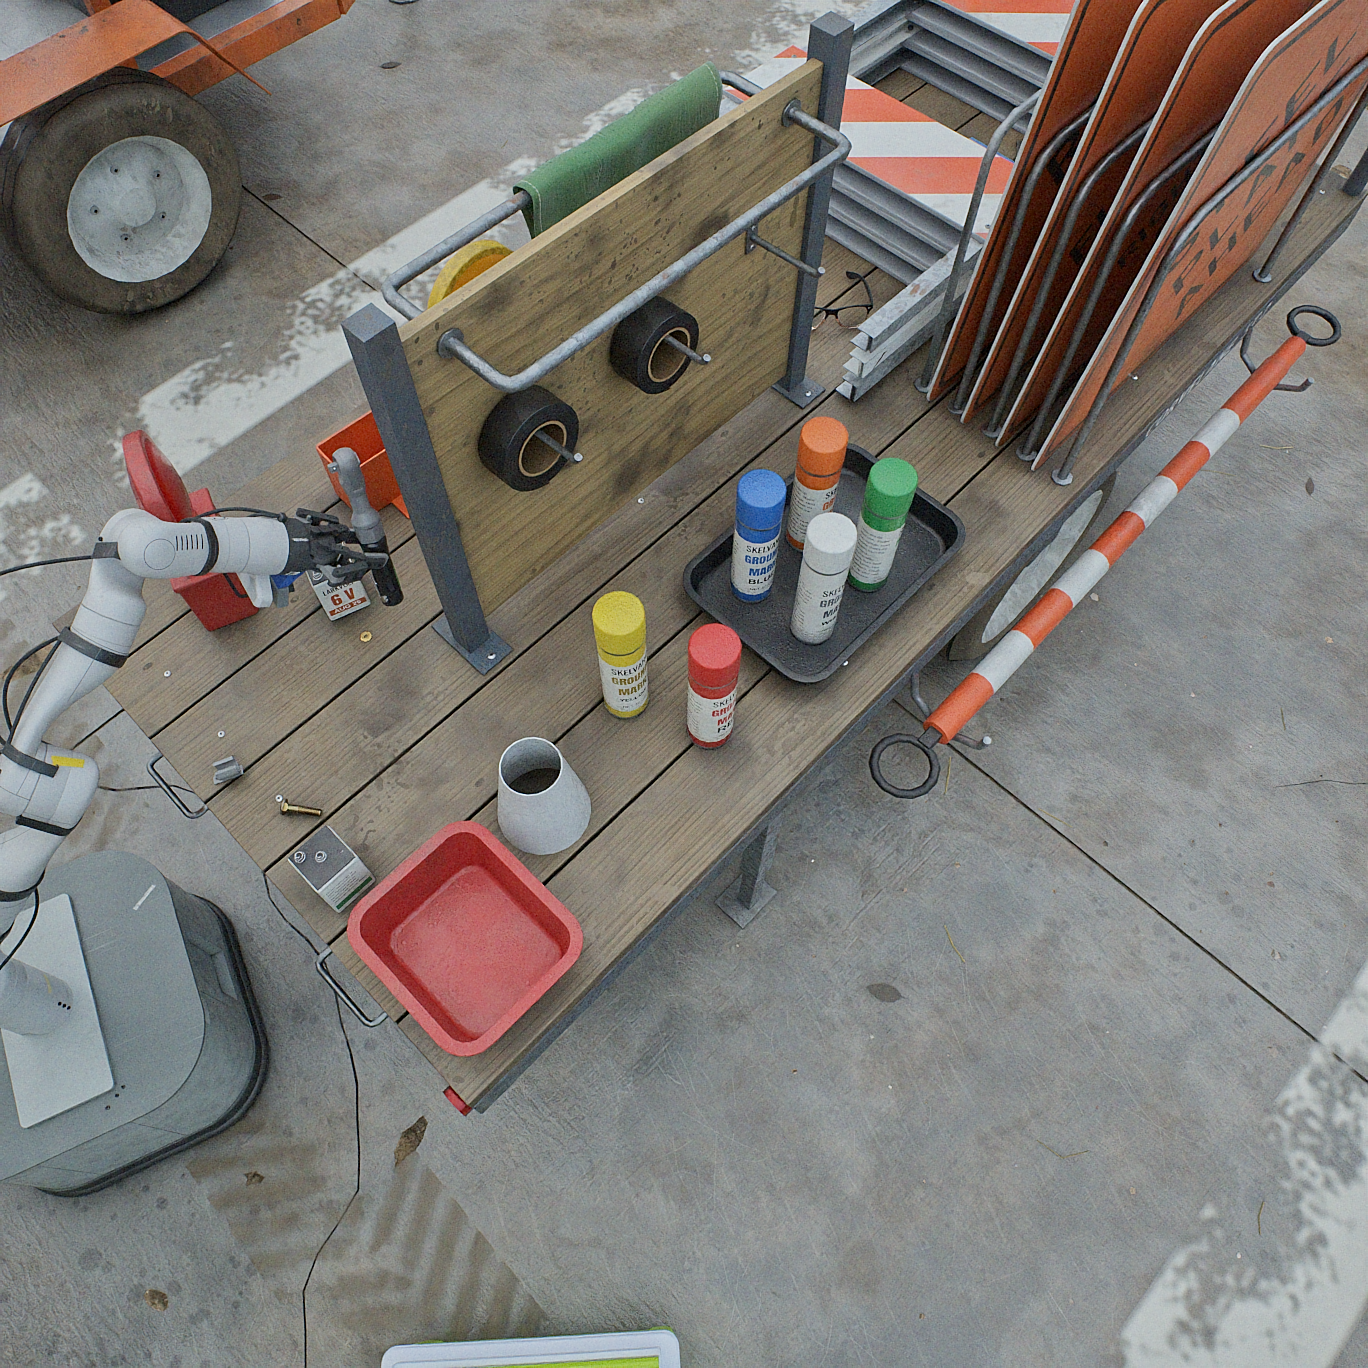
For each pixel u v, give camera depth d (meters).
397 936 1.417
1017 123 2.204
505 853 1.382
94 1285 1.796
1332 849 2.159
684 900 1.491
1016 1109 1.932
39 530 2.540
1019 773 2.241
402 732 1.562
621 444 1.576
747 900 2.060
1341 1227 1.832
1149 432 1.929
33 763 1.233
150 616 1.655
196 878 2.137
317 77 3.372
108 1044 1.699
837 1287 1.799
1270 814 2.196
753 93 1.365
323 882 1.353
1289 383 2.753
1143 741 2.274
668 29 3.483
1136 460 2.631
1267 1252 1.816
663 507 1.750
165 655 1.623
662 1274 1.809
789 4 3.551
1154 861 2.150
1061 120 1.407
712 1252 1.825
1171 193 1.509
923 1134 1.913
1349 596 2.445
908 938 2.080
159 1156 1.870
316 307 2.882
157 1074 1.678
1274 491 2.587
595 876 1.460
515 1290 1.798
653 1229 1.842
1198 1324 1.766
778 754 1.544
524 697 1.588
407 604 1.664
